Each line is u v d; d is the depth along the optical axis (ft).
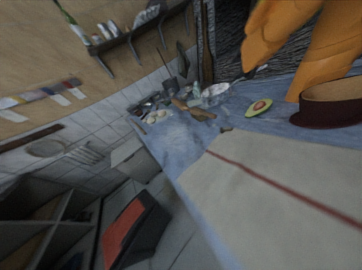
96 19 3.450
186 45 5.046
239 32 5.059
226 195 1.000
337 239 0.730
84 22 3.365
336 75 1.276
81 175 4.745
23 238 3.393
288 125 1.312
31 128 3.581
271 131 1.332
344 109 1.026
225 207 0.956
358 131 1.069
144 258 3.006
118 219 2.823
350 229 0.743
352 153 0.968
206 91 2.662
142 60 4.303
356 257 0.692
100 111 4.179
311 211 0.810
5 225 3.093
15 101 3.283
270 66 3.878
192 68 5.640
